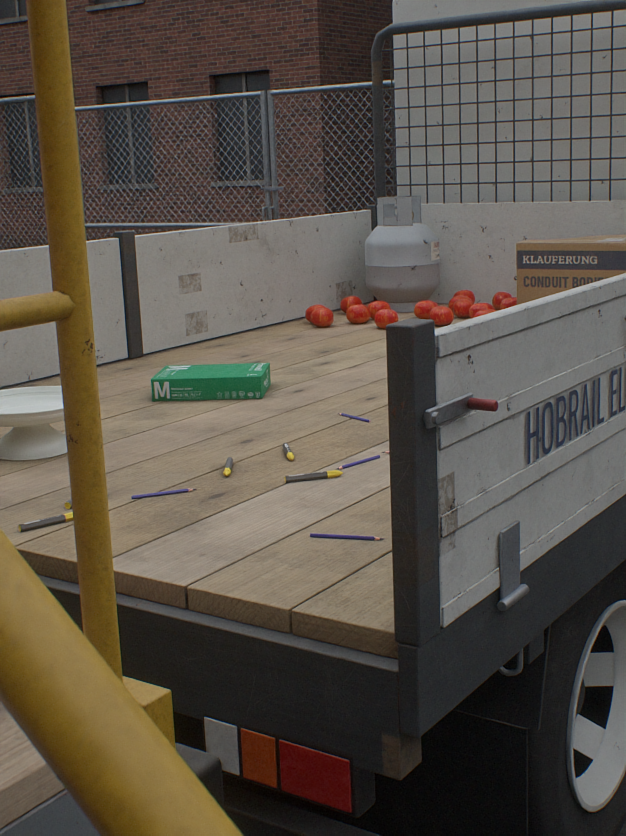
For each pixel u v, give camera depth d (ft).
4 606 1.435
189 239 13.295
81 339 4.097
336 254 15.845
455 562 5.130
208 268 13.621
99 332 12.235
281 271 14.827
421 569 4.856
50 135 3.937
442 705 5.165
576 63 15.006
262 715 5.502
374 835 5.745
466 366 5.048
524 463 5.660
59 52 3.890
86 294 4.092
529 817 7.101
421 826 7.180
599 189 15.174
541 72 15.293
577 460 6.243
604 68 14.816
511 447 5.516
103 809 1.357
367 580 5.726
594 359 6.289
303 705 5.342
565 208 14.941
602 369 6.396
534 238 15.265
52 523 6.822
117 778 1.354
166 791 1.360
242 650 5.490
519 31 15.348
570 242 13.440
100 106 30.079
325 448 8.370
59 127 3.931
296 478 7.519
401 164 16.743
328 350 12.654
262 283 14.517
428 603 4.936
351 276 16.208
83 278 4.065
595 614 7.554
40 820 4.082
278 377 11.204
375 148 16.309
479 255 15.763
